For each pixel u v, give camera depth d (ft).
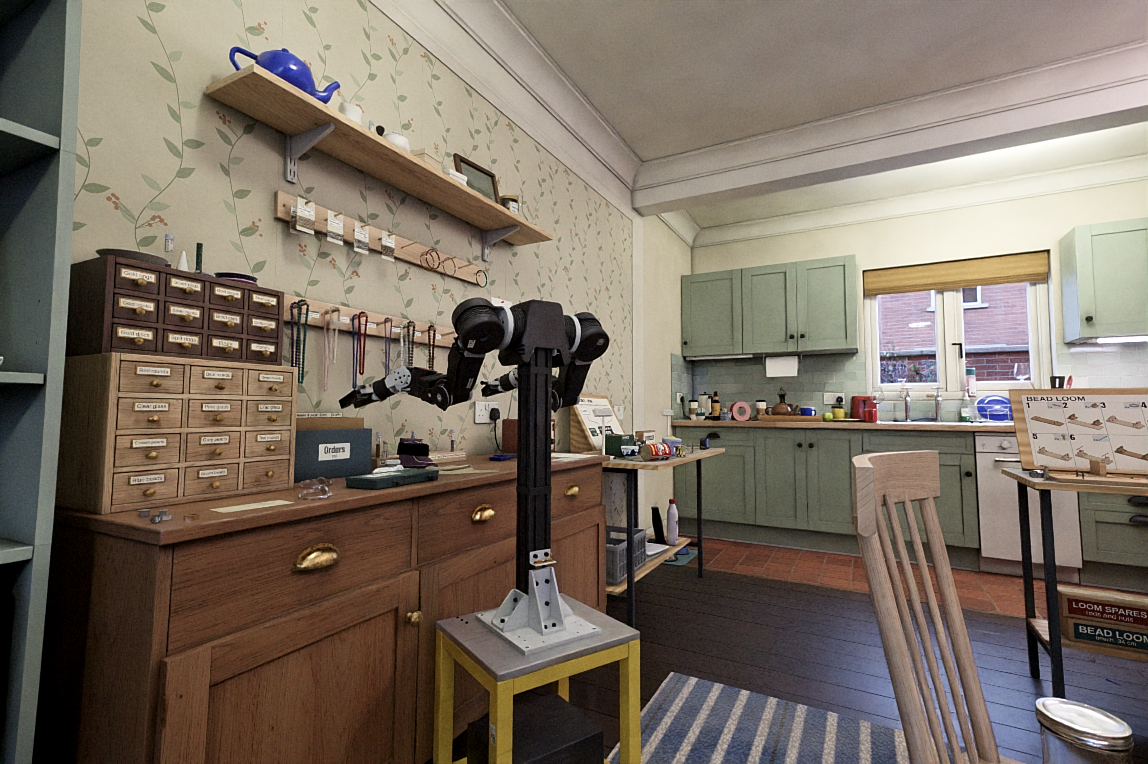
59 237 2.699
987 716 2.763
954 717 5.839
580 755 3.961
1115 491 5.459
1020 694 6.345
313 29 5.112
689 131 10.346
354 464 4.768
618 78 8.725
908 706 2.046
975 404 11.820
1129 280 10.905
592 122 9.868
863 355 13.894
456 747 5.220
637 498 11.261
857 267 14.103
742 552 12.484
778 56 8.204
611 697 6.121
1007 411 11.275
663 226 14.031
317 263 5.059
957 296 13.403
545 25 7.555
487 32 7.367
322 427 4.625
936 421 12.722
